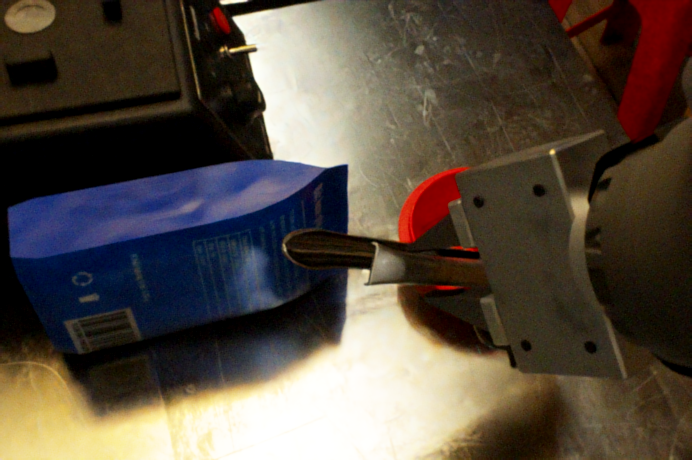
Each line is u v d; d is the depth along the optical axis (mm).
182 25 748
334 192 731
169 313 744
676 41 1628
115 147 702
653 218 343
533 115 938
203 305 748
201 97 706
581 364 448
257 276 739
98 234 675
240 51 831
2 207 728
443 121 933
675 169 340
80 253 669
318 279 809
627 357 427
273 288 760
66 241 672
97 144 695
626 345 428
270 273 743
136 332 757
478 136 922
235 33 894
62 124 682
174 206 689
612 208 366
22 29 724
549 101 949
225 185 700
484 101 949
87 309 710
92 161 708
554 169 420
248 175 705
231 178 704
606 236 367
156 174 736
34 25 727
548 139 920
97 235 675
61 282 677
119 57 710
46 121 683
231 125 751
